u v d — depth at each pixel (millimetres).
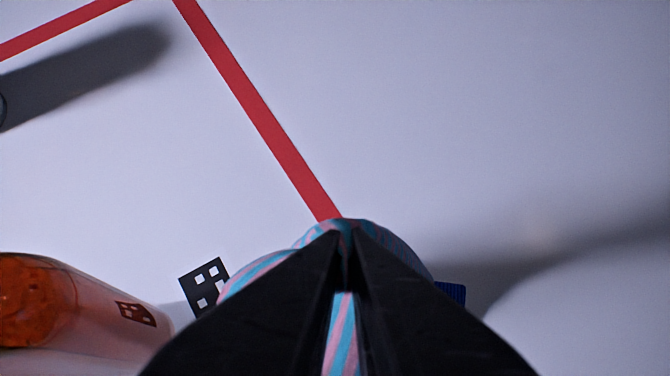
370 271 102
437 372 71
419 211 390
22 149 407
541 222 387
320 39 445
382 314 86
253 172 401
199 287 369
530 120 418
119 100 423
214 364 71
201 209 390
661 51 442
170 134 412
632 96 426
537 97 426
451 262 376
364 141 411
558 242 382
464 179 399
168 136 412
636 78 432
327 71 434
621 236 384
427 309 88
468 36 447
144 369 69
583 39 446
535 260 377
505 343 78
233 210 390
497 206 392
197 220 387
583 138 412
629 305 365
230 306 86
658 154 407
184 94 426
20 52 440
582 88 429
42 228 384
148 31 448
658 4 460
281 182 398
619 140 412
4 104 418
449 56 440
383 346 80
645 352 354
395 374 71
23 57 438
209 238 382
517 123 417
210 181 398
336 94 426
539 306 365
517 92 427
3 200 392
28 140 410
